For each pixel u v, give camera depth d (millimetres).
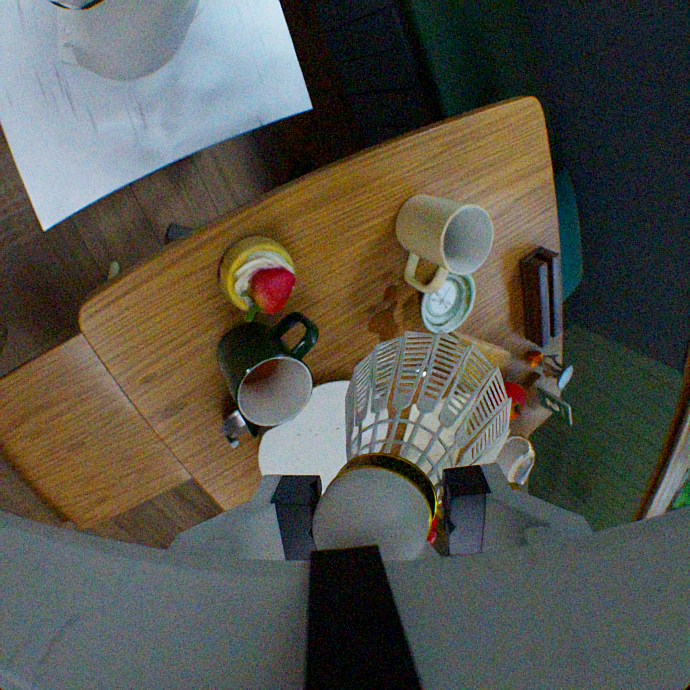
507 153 563
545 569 50
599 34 699
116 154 437
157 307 426
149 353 440
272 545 93
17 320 954
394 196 507
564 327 1340
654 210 874
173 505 1438
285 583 55
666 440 1247
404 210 505
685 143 690
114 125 421
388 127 1043
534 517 75
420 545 84
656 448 1318
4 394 614
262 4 434
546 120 956
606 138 880
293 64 490
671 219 841
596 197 1020
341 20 897
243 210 432
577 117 915
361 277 531
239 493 575
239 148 1089
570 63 823
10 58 314
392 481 89
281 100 505
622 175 904
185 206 1085
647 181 847
